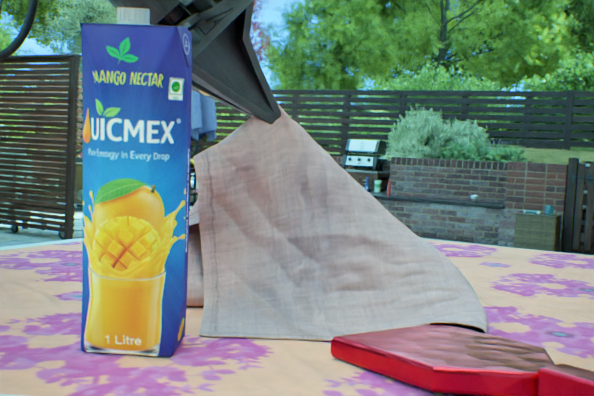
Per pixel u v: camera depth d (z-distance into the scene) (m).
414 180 10.185
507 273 0.720
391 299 0.470
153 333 0.368
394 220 0.499
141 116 0.353
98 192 0.361
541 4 29.492
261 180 0.500
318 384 0.342
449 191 9.965
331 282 0.478
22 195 7.683
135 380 0.334
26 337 0.397
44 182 7.537
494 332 0.466
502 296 0.594
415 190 10.183
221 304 0.478
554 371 0.317
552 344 0.442
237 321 0.454
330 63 27.202
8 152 7.763
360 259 0.479
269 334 0.426
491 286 0.639
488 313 0.524
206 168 0.486
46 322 0.432
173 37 0.349
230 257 0.495
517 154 9.924
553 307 0.558
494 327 0.480
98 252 0.365
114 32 0.350
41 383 0.323
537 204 8.964
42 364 0.351
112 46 0.351
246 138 0.494
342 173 0.499
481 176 9.761
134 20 0.351
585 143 11.313
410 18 29.492
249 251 0.496
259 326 0.444
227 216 0.496
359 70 27.565
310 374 0.357
